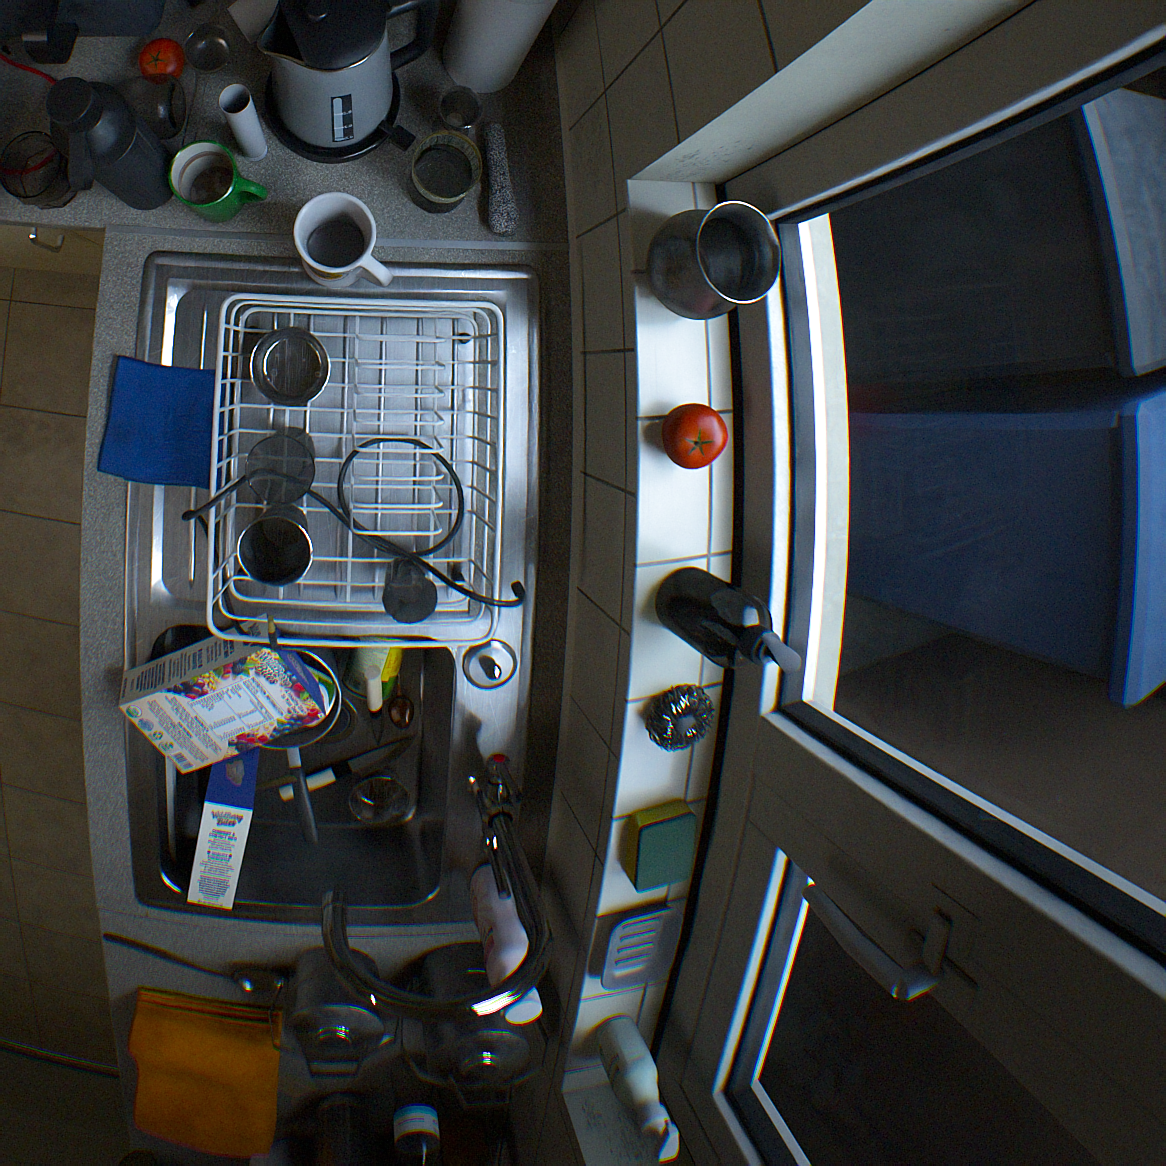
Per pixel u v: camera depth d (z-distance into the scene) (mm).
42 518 1429
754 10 410
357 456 706
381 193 805
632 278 603
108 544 654
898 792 242
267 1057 344
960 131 323
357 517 683
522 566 661
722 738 450
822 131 473
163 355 729
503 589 651
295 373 709
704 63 485
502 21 676
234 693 556
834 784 289
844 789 277
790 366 517
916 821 206
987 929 116
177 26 873
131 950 445
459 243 787
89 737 567
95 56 855
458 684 611
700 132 497
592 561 618
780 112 446
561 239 793
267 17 819
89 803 532
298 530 652
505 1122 319
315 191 803
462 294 767
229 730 552
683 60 521
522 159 826
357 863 580
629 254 614
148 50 799
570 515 683
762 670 428
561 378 737
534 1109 285
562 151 831
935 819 200
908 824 208
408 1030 407
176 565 654
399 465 704
